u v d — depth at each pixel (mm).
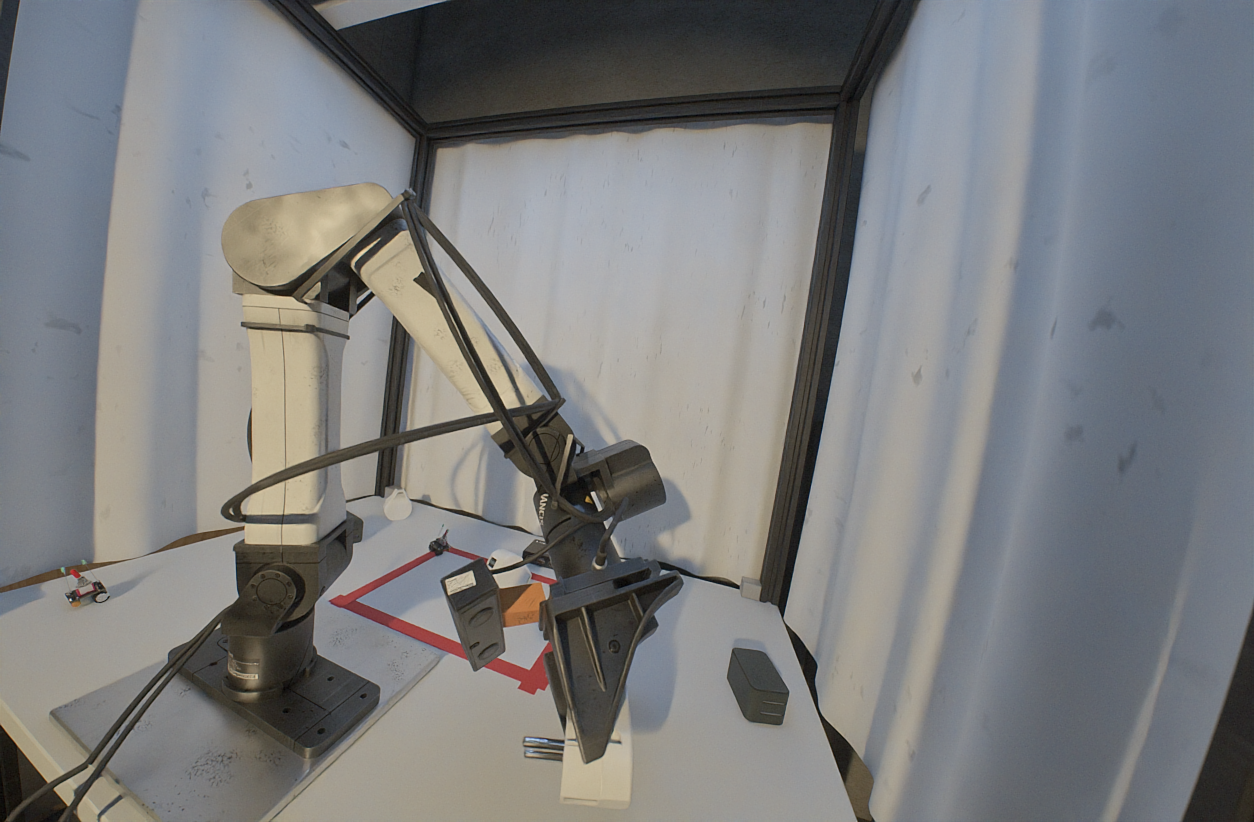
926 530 299
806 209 629
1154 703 135
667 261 695
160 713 268
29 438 382
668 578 263
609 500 339
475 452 839
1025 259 237
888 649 325
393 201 263
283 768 249
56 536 413
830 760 328
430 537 687
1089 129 182
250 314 266
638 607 250
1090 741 150
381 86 688
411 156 824
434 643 416
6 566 370
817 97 576
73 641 323
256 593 273
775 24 977
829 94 576
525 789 273
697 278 690
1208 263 136
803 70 958
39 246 369
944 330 317
